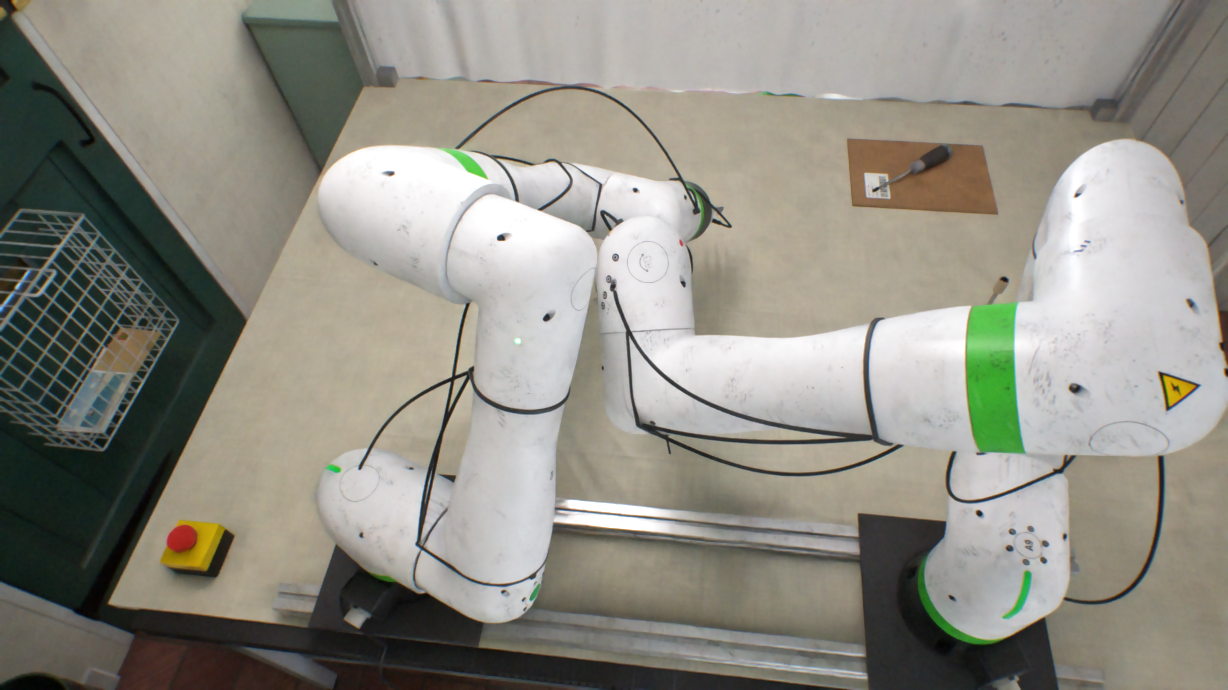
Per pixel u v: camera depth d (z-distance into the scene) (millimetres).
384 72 1784
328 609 1058
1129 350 511
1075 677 985
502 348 683
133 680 1836
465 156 807
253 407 1305
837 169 1602
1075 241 588
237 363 1359
